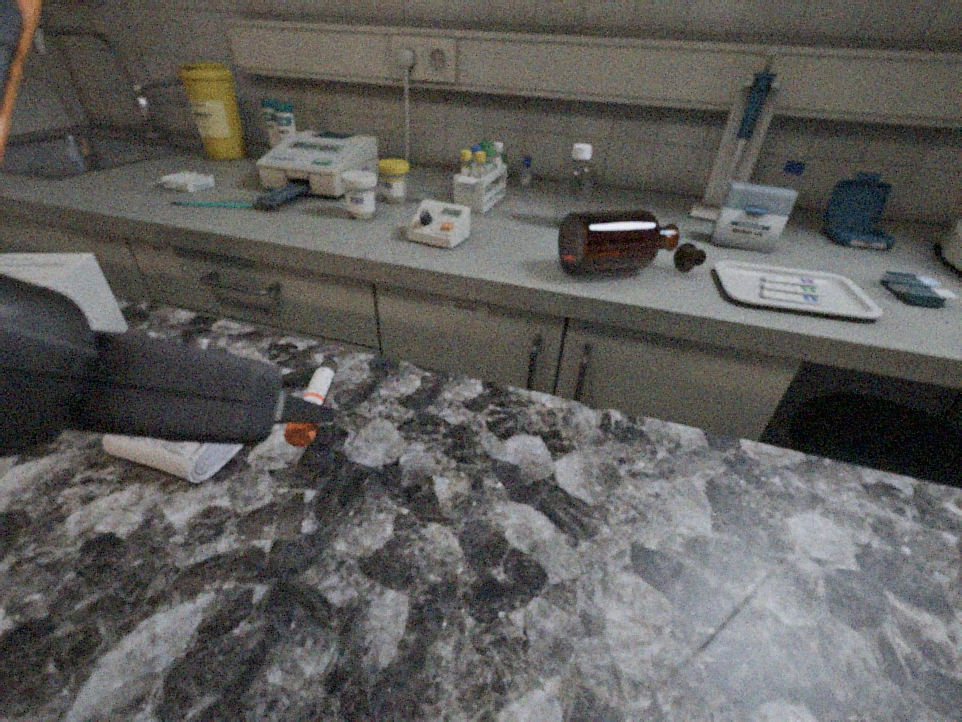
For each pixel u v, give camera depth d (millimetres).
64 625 322
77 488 416
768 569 380
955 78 783
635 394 691
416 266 657
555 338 678
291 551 374
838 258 755
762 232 746
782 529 412
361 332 785
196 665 305
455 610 341
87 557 363
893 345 532
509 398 547
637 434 505
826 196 974
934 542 408
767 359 601
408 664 311
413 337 757
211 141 1101
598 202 967
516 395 552
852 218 856
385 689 298
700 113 958
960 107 801
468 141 1126
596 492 437
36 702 285
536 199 965
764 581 371
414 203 905
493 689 301
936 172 900
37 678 296
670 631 336
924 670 322
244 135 1297
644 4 890
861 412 887
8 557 361
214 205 834
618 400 706
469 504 420
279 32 1065
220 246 744
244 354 597
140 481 425
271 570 361
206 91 1038
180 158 1123
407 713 288
